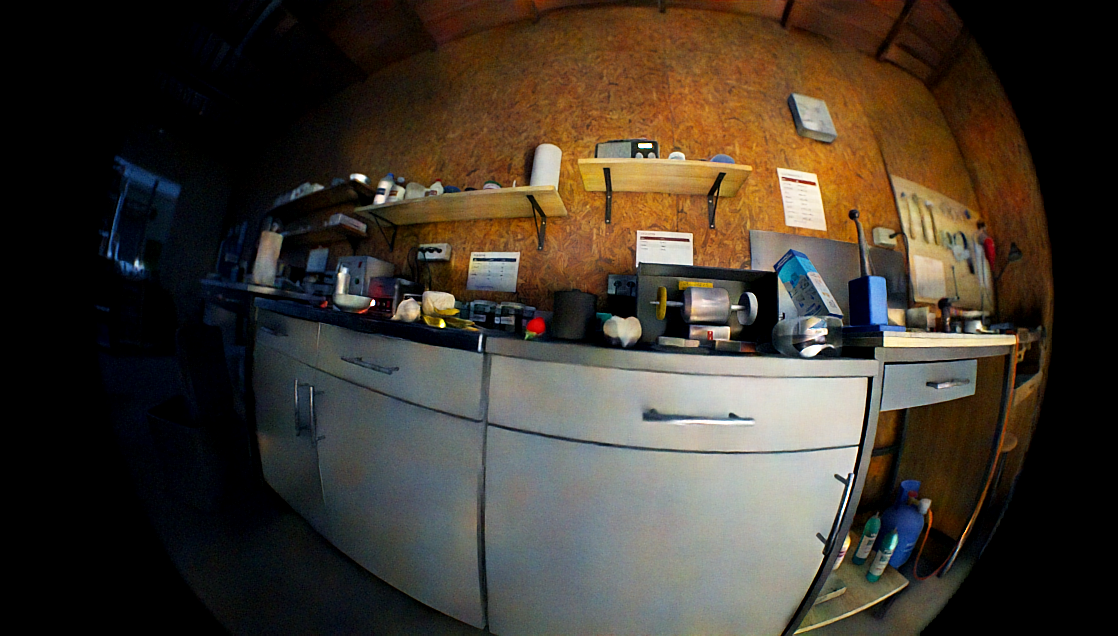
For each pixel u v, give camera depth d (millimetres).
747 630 277
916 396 291
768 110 979
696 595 323
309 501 518
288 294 835
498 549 405
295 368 574
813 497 314
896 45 646
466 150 1250
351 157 1486
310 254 1431
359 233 1235
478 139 1246
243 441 804
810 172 909
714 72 1055
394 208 1052
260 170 2043
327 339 551
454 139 1281
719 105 1028
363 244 1315
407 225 1257
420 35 1337
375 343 513
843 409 327
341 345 537
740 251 938
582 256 1054
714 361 368
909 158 778
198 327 468
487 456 434
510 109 1237
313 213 1501
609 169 904
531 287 1077
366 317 502
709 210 975
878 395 319
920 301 711
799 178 915
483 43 1398
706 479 362
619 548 369
